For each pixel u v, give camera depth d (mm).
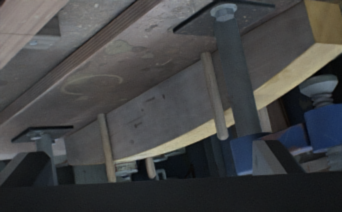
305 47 534
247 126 501
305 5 534
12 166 149
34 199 96
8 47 491
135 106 762
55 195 97
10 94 703
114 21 537
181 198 94
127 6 518
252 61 589
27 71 634
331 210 88
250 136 491
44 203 94
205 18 516
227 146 4008
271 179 99
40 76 660
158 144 722
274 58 565
